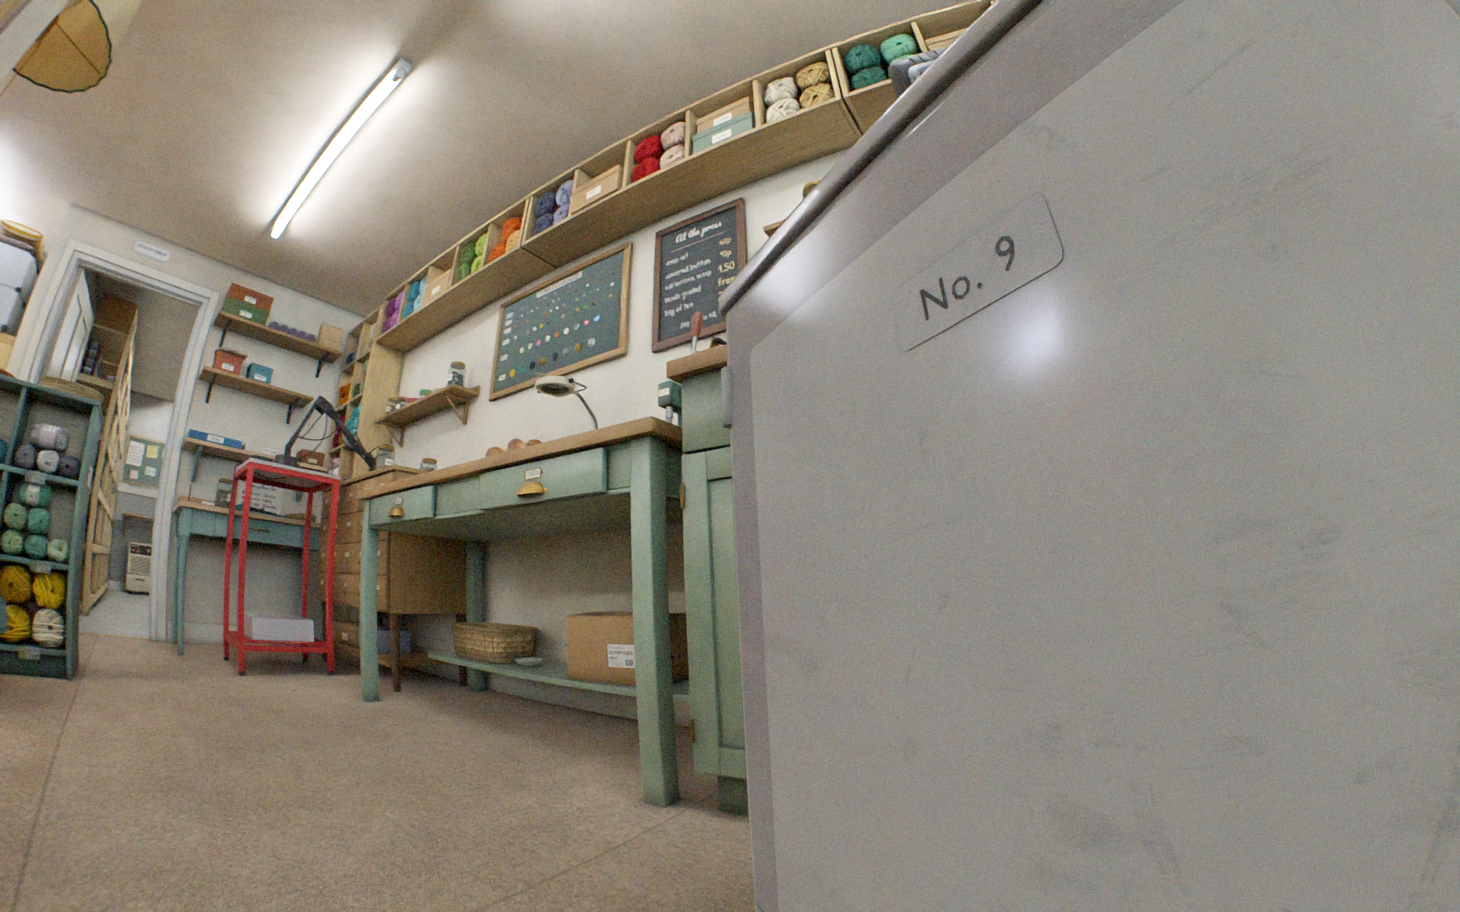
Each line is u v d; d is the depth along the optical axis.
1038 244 0.120
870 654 0.167
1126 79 0.092
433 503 1.482
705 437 1.024
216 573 2.127
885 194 0.178
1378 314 0.051
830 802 0.175
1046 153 0.116
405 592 1.918
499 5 1.375
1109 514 0.101
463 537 2.008
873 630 0.167
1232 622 0.073
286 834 0.539
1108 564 0.099
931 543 0.149
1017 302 0.126
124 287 2.355
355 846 0.575
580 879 0.616
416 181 2.152
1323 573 0.059
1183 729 0.077
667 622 1.058
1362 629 0.051
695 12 1.536
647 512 1.080
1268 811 0.056
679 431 1.175
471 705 1.713
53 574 0.806
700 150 1.774
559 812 0.864
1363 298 0.054
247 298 2.337
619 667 1.412
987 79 0.134
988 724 0.121
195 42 1.016
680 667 1.479
